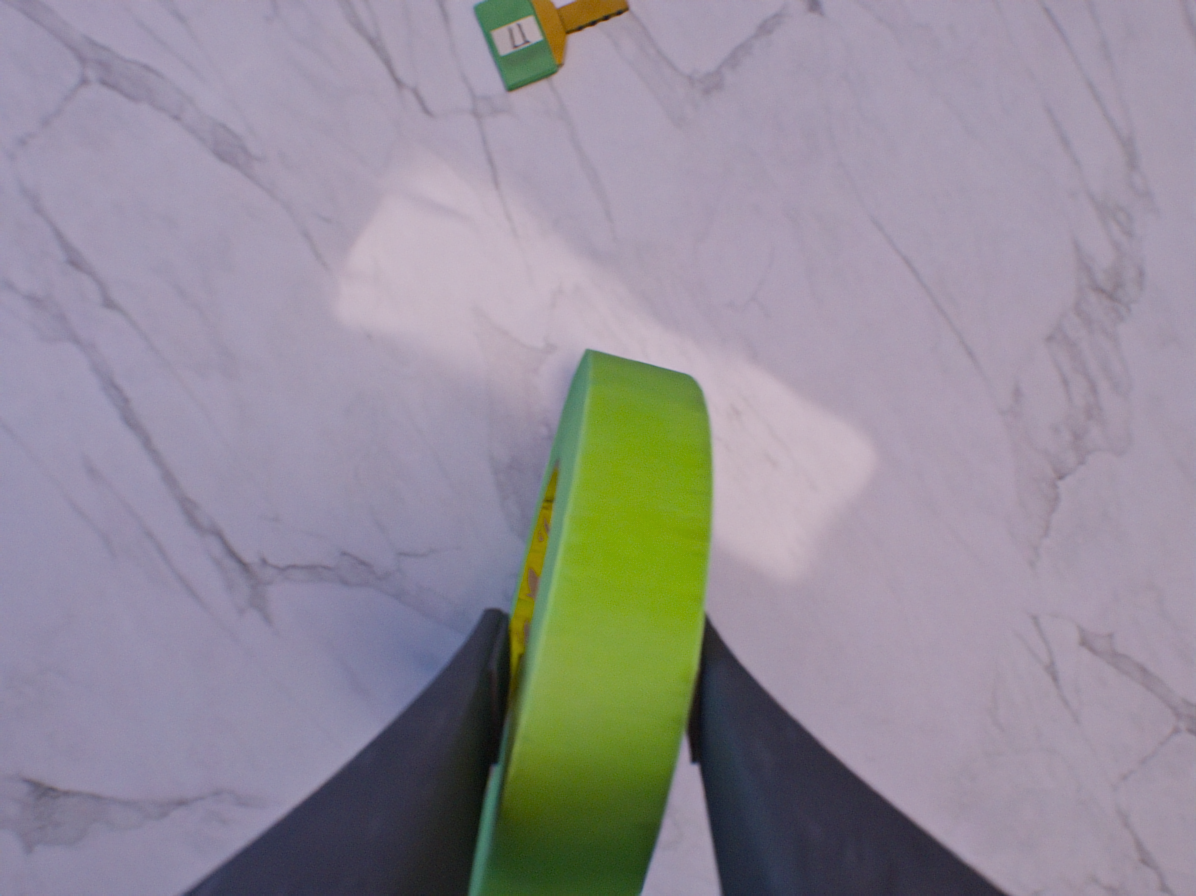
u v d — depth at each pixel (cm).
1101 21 22.2
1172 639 25.1
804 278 22.5
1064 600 24.6
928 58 21.9
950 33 21.9
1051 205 22.8
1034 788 25.4
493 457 22.4
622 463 11.5
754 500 23.3
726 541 23.4
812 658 24.1
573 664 10.0
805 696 24.3
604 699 10.0
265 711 22.9
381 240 21.4
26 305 20.8
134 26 20.1
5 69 20.0
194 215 20.9
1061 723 25.1
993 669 24.7
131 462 21.6
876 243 22.5
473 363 22.0
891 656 24.3
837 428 23.2
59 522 21.6
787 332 22.7
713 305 22.4
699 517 11.2
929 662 24.5
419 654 23.0
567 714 9.9
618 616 10.3
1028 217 22.8
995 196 22.6
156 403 21.4
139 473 21.6
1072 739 25.3
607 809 10.0
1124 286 23.3
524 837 10.0
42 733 22.4
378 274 21.5
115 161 20.5
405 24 20.7
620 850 10.1
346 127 20.9
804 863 6.7
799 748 8.4
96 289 20.9
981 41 22.0
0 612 21.8
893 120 22.1
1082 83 22.4
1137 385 23.8
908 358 23.1
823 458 23.3
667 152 21.7
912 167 22.3
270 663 22.7
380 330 21.7
